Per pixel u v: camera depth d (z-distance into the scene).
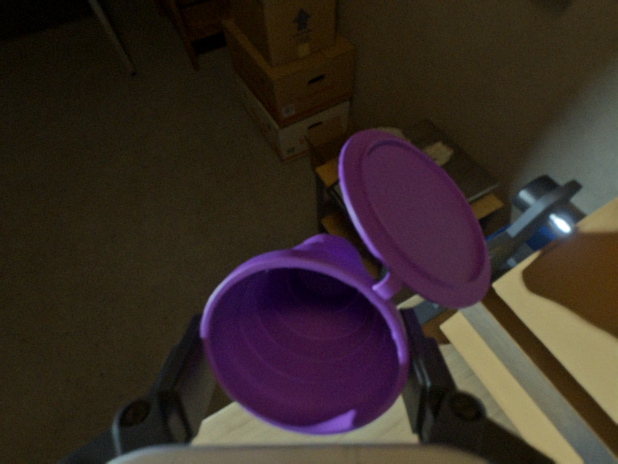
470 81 0.969
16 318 1.337
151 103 2.000
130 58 2.255
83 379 1.206
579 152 0.788
